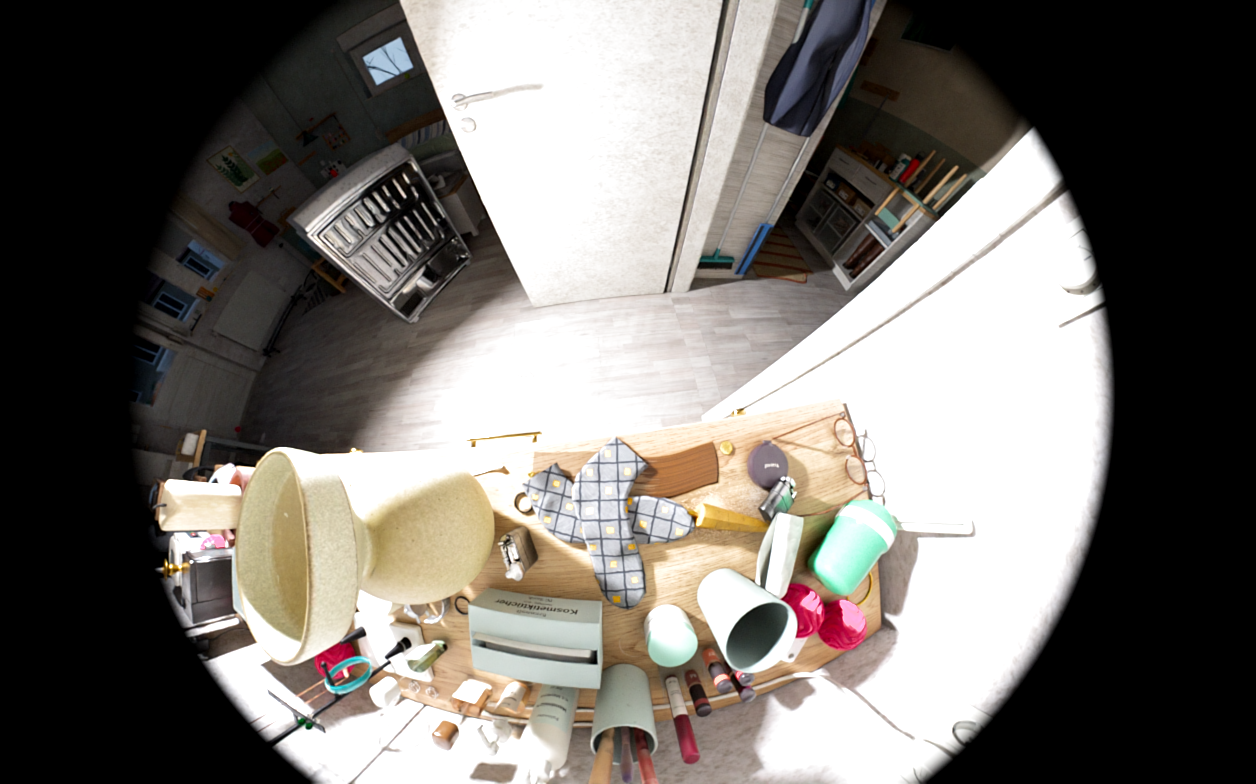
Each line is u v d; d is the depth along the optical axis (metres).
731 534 0.264
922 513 0.179
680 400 1.114
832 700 0.118
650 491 0.286
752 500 0.278
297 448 0.980
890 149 0.756
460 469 0.226
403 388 1.149
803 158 0.620
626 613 0.230
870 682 0.112
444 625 0.210
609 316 1.291
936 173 0.547
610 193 0.732
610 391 1.132
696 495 0.284
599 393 1.129
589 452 0.305
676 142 0.553
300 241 0.917
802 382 0.447
